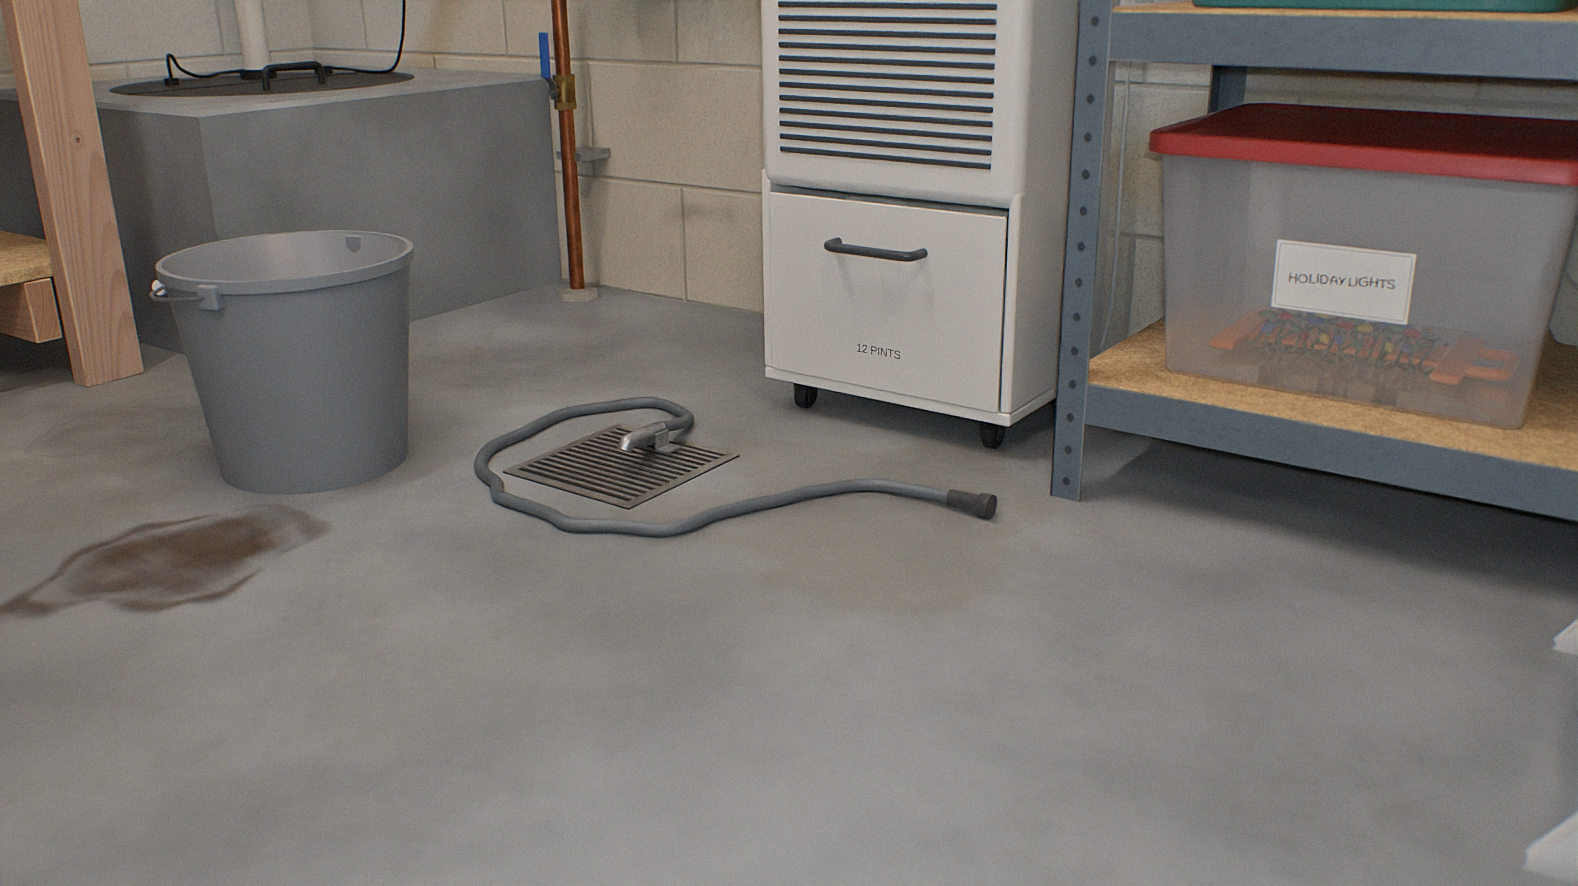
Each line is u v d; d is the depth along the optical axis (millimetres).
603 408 1758
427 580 1292
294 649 1164
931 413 1748
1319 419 1290
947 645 1159
